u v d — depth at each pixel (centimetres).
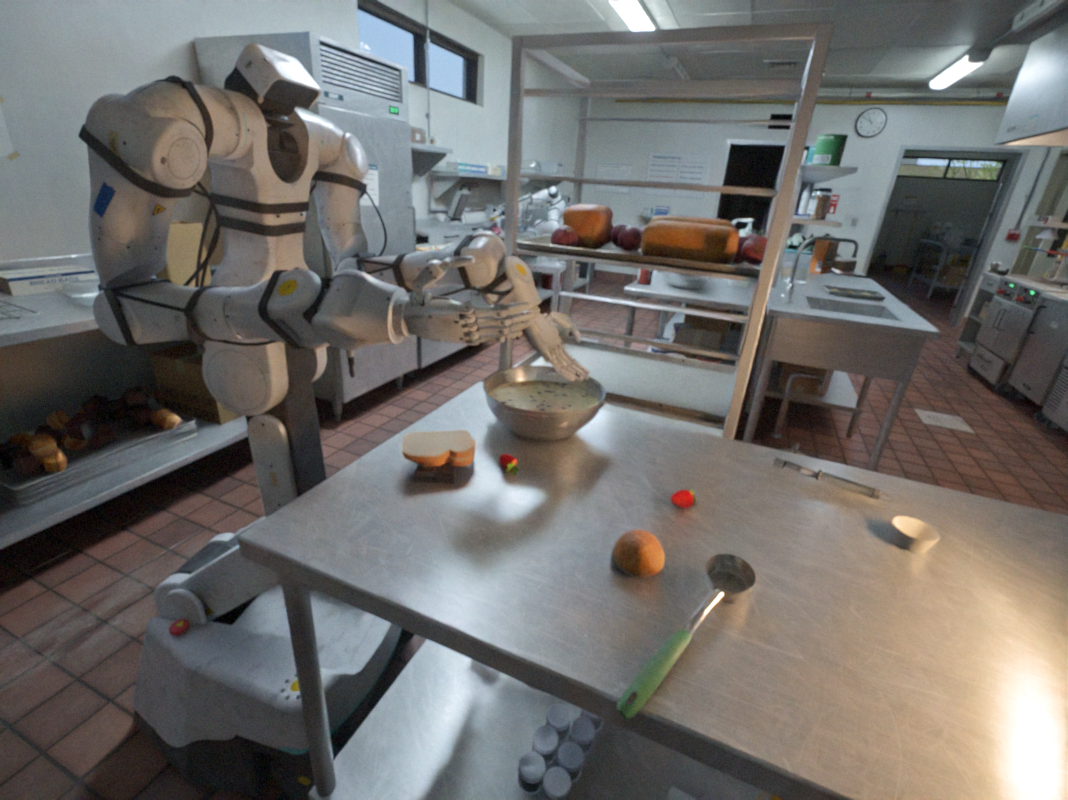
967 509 96.5
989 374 446.0
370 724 116.7
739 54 523.3
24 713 137.2
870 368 256.6
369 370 308.1
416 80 430.3
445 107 450.8
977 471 301.3
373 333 68.8
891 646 65.2
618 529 84.0
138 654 155.6
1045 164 593.2
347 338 69.9
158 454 217.0
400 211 304.0
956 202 1131.7
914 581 76.9
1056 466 314.1
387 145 282.3
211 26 259.2
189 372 239.0
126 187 67.9
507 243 133.8
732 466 106.1
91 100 220.8
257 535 76.9
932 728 55.2
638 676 57.3
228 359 96.2
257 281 91.4
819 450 313.6
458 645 63.8
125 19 225.9
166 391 250.2
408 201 308.8
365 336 69.1
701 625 66.4
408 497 88.5
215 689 111.8
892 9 377.0
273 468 108.7
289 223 94.5
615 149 775.1
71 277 206.0
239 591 119.8
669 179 757.9
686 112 721.3
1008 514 95.8
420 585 69.7
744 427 338.0
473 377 391.2
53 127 211.1
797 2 376.1
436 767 109.1
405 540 78.1
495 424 117.2
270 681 110.3
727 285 322.4
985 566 81.2
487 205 548.9
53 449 187.3
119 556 192.9
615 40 108.6
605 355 180.2
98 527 207.2
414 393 355.2
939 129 620.1
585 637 63.4
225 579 119.0
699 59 553.5
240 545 76.9
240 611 142.3
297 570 72.9
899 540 84.4
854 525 89.3
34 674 147.5
